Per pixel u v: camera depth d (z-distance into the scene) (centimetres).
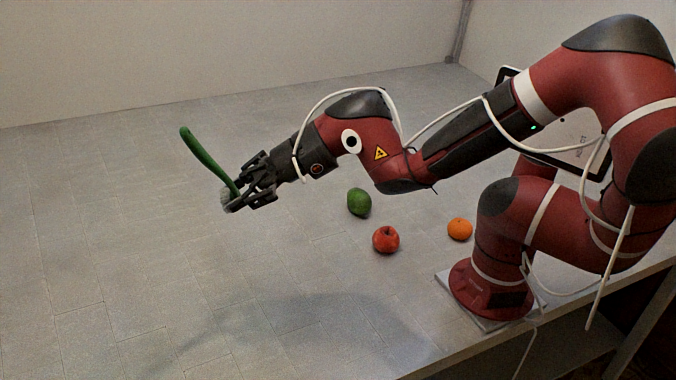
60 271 129.8
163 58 186.6
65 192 152.7
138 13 174.3
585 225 99.1
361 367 116.5
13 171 157.9
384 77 231.2
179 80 194.0
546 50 207.0
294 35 205.7
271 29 199.8
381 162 96.5
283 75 213.5
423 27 233.3
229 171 167.8
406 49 235.7
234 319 123.4
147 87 189.8
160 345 116.1
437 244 150.1
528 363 189.2
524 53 216.4
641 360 224.5
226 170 168.0
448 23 238.7
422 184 94.3
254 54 202.3
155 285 129.1
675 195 70.4
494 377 183.4
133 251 137.2
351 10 211.4
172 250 138.7
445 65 247.2
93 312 121.3
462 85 232.2
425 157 91.3
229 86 204.9
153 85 190.5
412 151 186.8
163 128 183.5
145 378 109.7
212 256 138.4
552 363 190.2
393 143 96.9
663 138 64.5
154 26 179.0
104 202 150.9
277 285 132.7
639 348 216.5
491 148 85.5
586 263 101.5
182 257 137.1
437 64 247.2
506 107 81.0
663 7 166.1
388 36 227.1
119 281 129.0
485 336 126.3
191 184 160.9
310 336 121.7
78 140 173.3
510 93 80.7
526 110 80.0
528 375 185.3
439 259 145.4
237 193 104.5
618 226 81.9
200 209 152.4
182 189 158.6
